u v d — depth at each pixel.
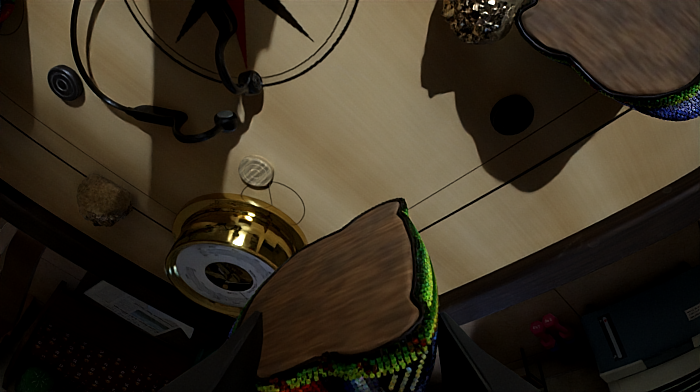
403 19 0.225
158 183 0.339
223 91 0.270
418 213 0.334
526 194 0.308
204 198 0.337
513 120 0.255
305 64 0.251
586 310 1.491
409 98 0.260
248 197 0.337
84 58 0.259
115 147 0.315
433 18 0.223
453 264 0.377
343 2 0.221
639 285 1.393
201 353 1.071
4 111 0.297
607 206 0.307
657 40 0.147
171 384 0.088
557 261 0.334
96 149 0.318
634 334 1.228
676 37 0.142
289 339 0.130
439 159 0.292
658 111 0.164
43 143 0.319
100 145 0.315
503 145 0.278
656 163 0.273
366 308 0.120
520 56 0.232
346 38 0.236
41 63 0.263
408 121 0.272
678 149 0.261
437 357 1.919
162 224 0.378
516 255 0.360
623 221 0.300
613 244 0.312
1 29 0.243
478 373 0.095
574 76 0.236
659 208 0.282
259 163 0.302
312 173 0.314
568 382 1.710
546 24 0.171
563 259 0.331
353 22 0.229
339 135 0.286
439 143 0.283
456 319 0.413
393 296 0.117
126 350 1.876
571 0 0.161
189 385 0.088
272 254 0.326
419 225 0.344
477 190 0.310
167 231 0.385
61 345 1.629
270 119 0.282
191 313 0.463
